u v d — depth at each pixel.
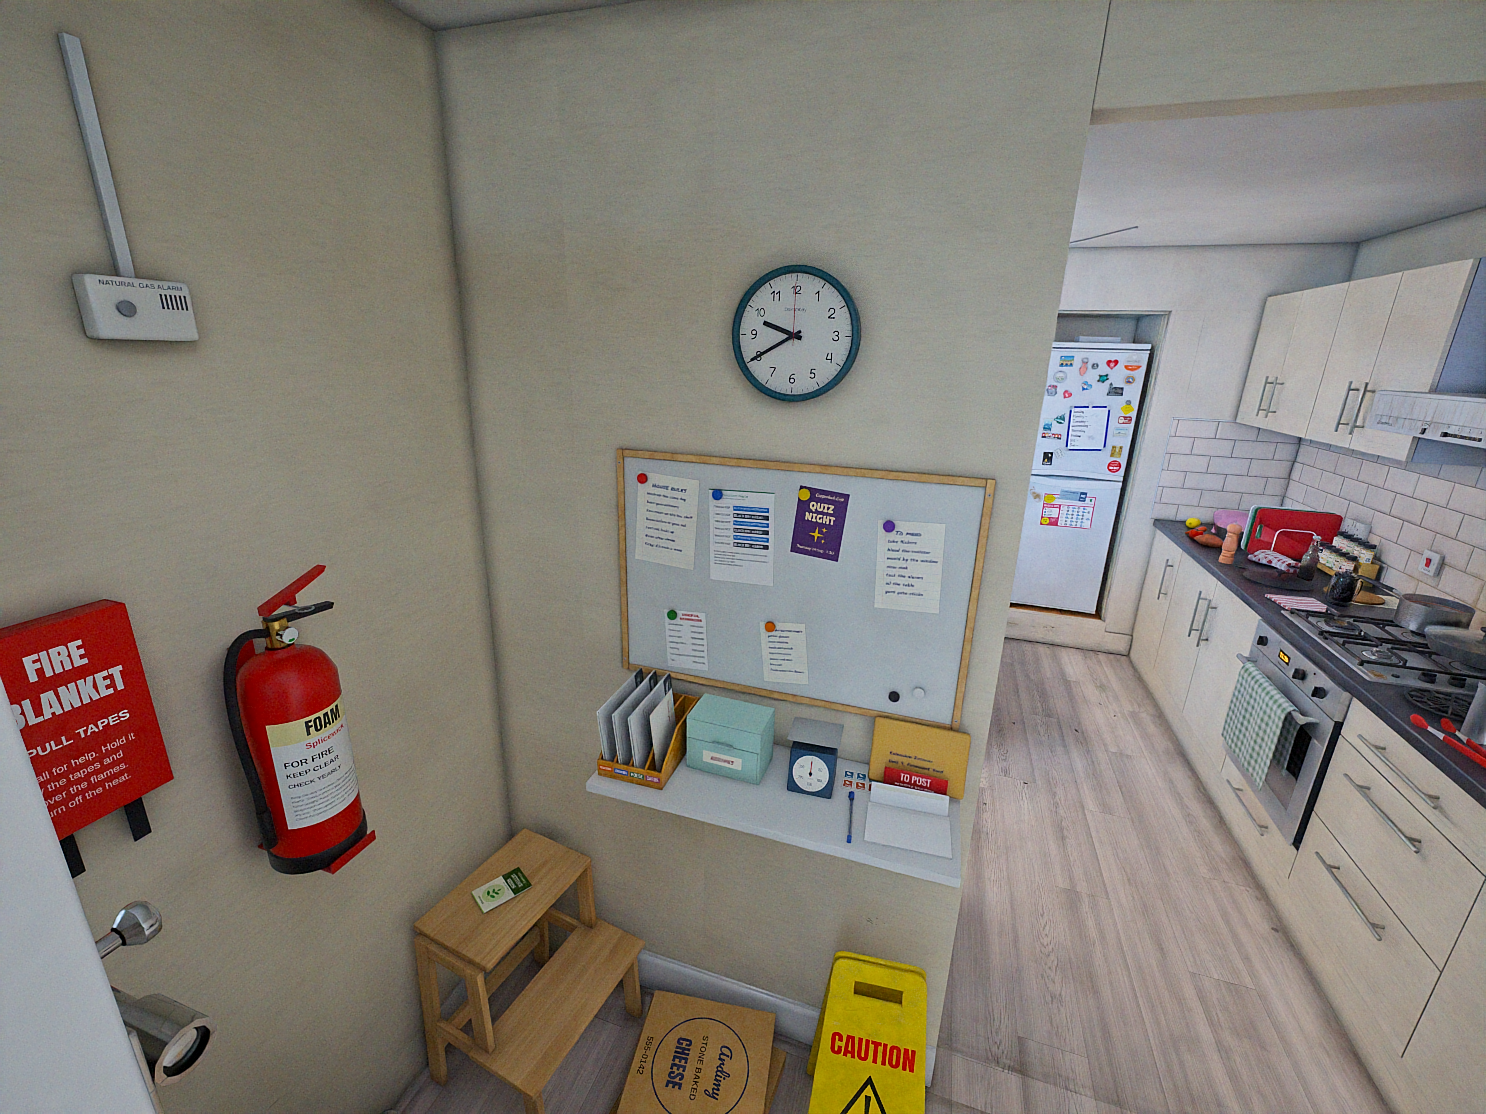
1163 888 2.285
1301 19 0.901
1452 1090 1.447
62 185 0.800
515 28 1.248
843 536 1.313
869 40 1.070
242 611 1.072
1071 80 1.000
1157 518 3.828
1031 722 3.305
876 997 1.404
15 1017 0.144
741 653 1.466
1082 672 3.850
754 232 1.212
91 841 0.909
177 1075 0.182
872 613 1.339
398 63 1.232
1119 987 1.919
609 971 1.658
